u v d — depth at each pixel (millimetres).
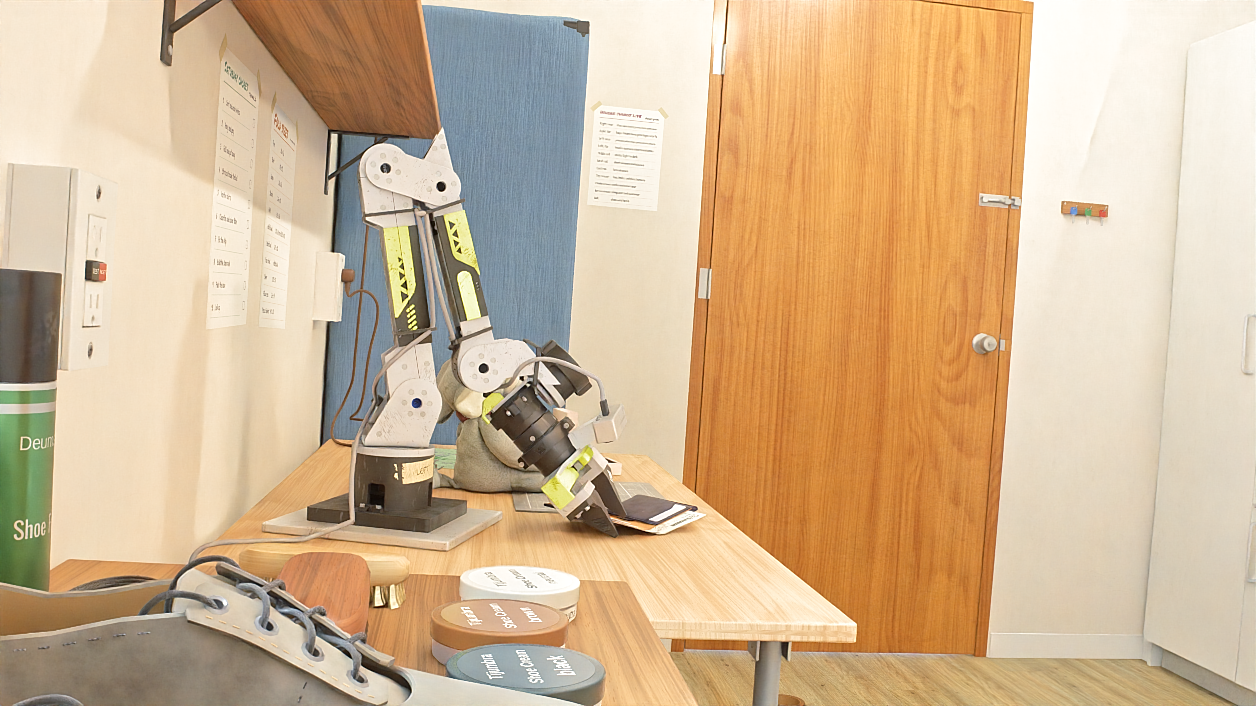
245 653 350
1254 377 3128
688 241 3379
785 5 3391
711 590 1073
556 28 2176
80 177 647
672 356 3387
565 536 1296
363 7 1161
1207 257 3369
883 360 3478
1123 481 3607
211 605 350
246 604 359
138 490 949
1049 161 3528
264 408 1534
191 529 1149
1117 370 3589
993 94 3494
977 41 3480
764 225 3409
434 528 1226
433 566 1097
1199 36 3584
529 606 644
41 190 643
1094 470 3591
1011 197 3515
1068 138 3534
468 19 2150
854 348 3464
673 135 3360
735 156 3389
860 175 3444
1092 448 3587
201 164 1099
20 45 644
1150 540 3629
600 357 3357
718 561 1211
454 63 2157
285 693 352
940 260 3491
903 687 3202
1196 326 3404
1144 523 3624
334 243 2190
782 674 3261
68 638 342
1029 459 3558
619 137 3338
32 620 394
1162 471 3532
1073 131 3535
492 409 1297
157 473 1007
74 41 731
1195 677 3381
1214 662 3214
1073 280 3555
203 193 1115
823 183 3429
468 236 1262
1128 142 3563
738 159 3390
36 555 502
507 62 2169
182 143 1023
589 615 723
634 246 3358
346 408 2142
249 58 1288
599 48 3320
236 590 382
